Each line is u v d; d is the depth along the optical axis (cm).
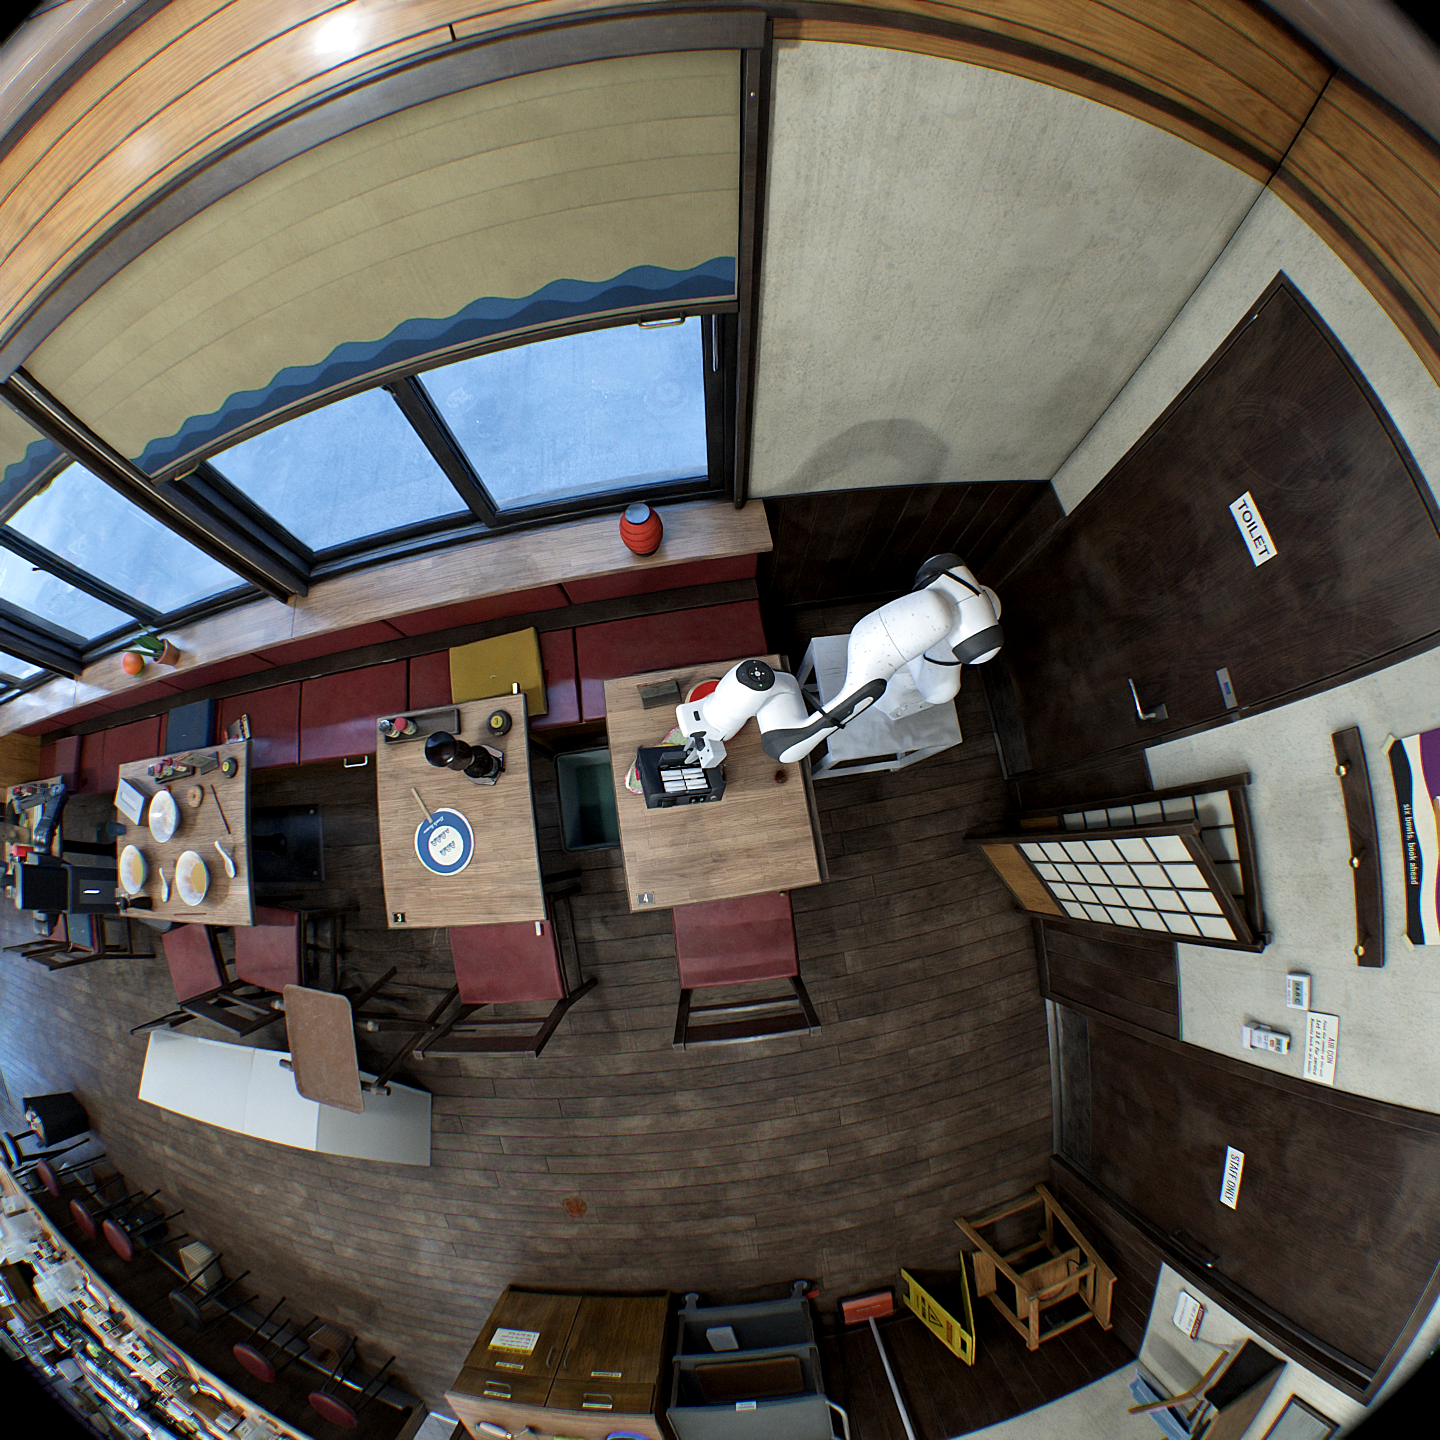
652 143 54.7
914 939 208.7
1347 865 65.0
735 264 78.8
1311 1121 59.0
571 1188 178.4
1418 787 48.0
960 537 196.6
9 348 29.8
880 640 91.4
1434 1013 33.7
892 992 203.0
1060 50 34.7
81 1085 160.5
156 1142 159.7
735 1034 132.5
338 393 84.3
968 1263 159.7
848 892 214.6
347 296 65.8
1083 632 159.9
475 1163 180.1
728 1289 162.2
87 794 180.5
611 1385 98.0
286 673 196.6
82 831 214.3
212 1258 132.9
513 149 51.0
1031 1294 105.8
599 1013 201.8
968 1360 102.3
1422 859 45.4
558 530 155.0
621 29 34.3
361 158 44.0
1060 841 147.5
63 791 145.5
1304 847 77.9
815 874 150.4
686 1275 164.9
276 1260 146.3
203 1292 109.0
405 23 27.3
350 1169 173.6
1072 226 69.0
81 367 47.4
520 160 53.1
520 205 60.5
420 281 68.4
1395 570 50.5
